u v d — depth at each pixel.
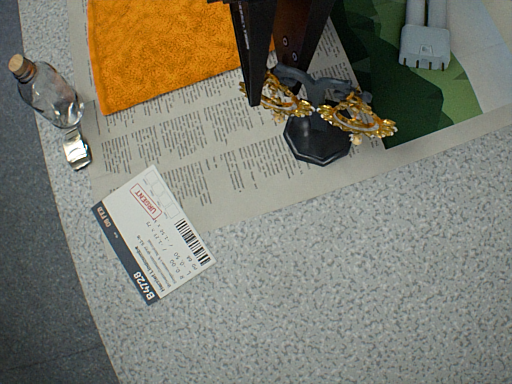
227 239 0.416
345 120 0.392
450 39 0.474
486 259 0.394
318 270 0.401
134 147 0.452
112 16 0.495
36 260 1.299
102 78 0.470
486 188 0.417
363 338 0.377
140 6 0.491
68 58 0.495
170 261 0.409
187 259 0.409
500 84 0.453
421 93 0.455
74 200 0.435
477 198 0.415
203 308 0.393
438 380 0.357
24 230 1.336
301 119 0.443
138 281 0.403
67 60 0.494
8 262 1.298
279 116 0.429
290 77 0.360
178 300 0.397
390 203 0.419
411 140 0.439
